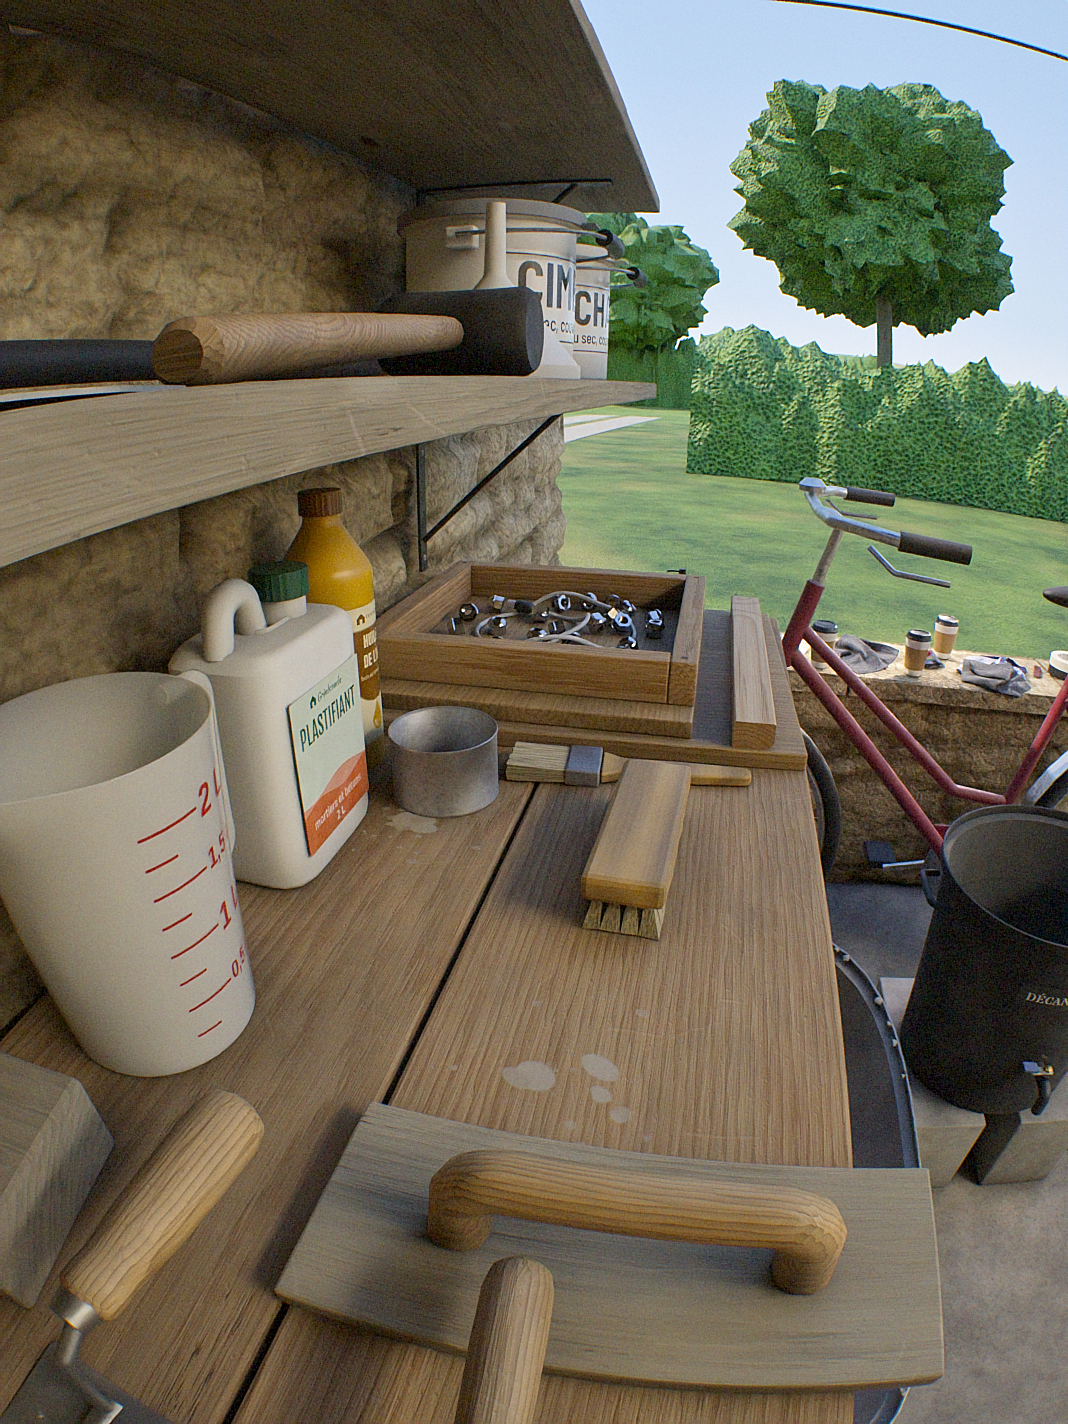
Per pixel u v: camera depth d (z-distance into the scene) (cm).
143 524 51.7
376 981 44.9
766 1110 35.7
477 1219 25.9
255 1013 41.4
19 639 40.4
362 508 85.5
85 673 46.8
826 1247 22.7
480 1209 24.9
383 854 57.7
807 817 63.1
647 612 97.3
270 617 53.2
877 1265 25.0
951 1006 103.6
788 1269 23.8
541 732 74.0
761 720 70.5
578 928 50.3
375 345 32.8
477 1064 39.1
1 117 28.0
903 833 189.8
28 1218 22.3
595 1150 32.4
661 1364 21.7
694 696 75.0
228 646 47.0
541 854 58.3
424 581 110.0
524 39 40.6
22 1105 26.4
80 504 10.2
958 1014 102.2
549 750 71.2
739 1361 21.5
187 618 58.5
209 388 13.0
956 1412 64.3
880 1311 22.7
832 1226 23.0
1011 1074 97.5
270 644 48.7
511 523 150.7
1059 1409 56.4
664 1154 33.4
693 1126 35.0
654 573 106.3
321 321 28.0
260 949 46.8
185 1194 22.4
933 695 173.5
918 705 177.2
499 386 31.4
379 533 96.3
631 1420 20.1
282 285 64.0
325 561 61.5
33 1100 26.8
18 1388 15.4
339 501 62.3
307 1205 29.6
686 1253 26.8
